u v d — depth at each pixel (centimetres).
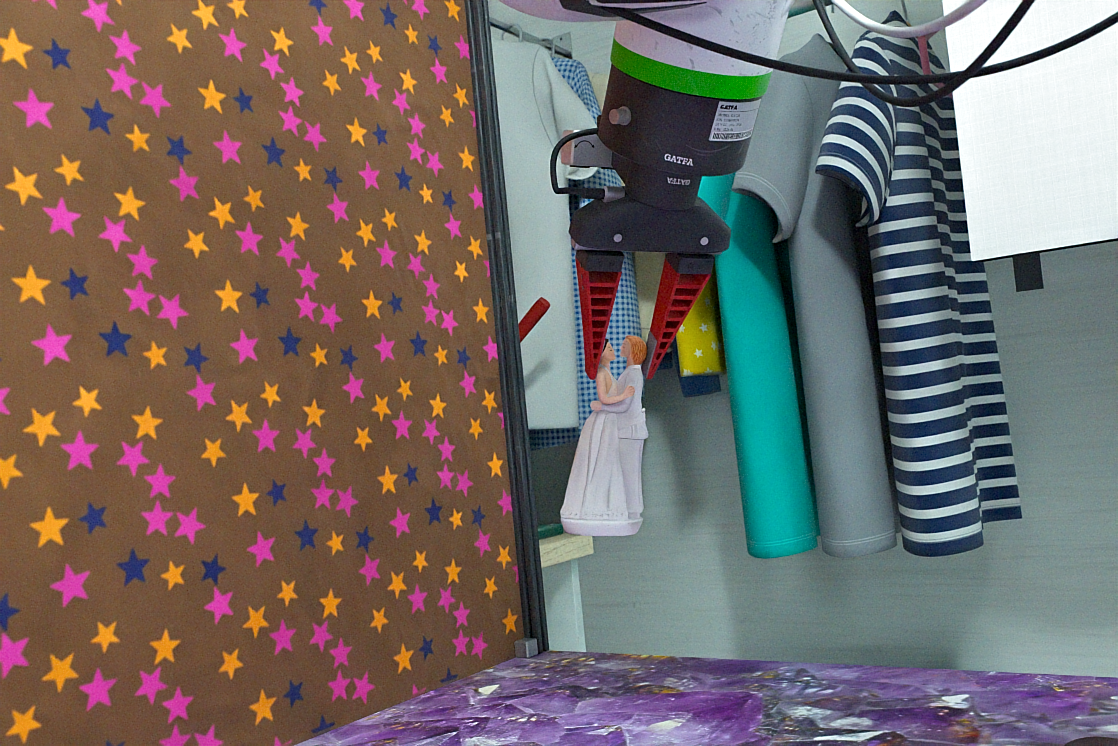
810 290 136.7
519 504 117.4
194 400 84.7
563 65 183.3
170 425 82.6
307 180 97.2
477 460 113.4
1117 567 164.9
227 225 89.2
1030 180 100.3
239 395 88.4
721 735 80.8
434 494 107.2
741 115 66.3
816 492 143.2
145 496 80.2
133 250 81.5
